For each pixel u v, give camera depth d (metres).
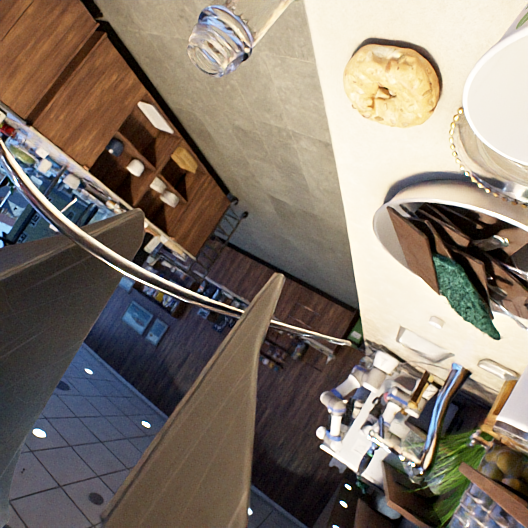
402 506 1.407
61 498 3.496
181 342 7.720
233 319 6.916
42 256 0.082
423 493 1.949
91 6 2.064
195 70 2.199
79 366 7.165
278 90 1.944
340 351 6.702
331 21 0.291
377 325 1.447
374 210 0.575
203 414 0.060
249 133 2.618
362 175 0.499
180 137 3.124
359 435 2.428
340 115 0.405
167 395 7.444
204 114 2.722
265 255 6.588
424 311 0.909
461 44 0.247
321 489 6.051
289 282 6.771
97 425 5.381
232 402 0.063
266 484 6.342
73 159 2.379
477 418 1.862
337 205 2.921
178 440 0.055
